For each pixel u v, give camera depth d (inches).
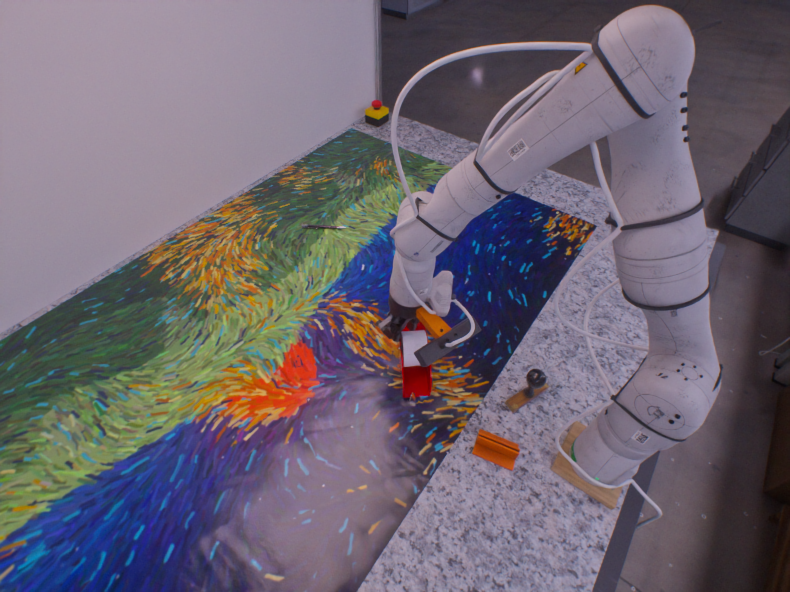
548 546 27.73
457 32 188.91
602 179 17.21
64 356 37.12
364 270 44.31
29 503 29.24
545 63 165.99
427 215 21.59
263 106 50.53
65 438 32.28
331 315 40.32
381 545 27.69
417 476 30.58
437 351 27.49
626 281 19.46
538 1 220.93
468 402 34.45
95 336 38.56
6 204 34.59
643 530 57.81
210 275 43.70
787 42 182.98
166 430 32.73
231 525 28.41
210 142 47.04
